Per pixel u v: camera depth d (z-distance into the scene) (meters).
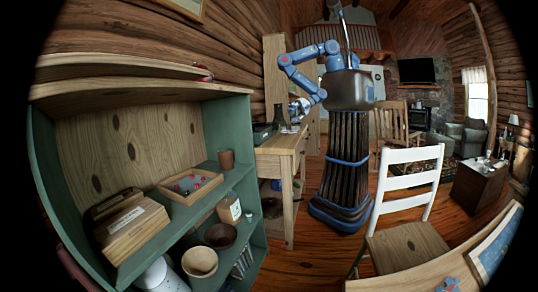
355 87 0.806
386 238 0.426
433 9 1.530
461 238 0.325
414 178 0.428
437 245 0.249
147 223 0.201
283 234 0.873
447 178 1.159
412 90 3.437
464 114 1.801
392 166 1.970
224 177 0.548
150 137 0.422
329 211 1.046
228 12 0.902
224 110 0.674
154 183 0.421
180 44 0.559
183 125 0.597
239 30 1.082
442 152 0.383
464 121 1.732
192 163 0.647
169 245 0.206
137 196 0.280
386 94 4.327
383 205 0.459
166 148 0.499
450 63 2.002
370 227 0.468
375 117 1.682
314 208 1.166
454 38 1.456
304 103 0.808
